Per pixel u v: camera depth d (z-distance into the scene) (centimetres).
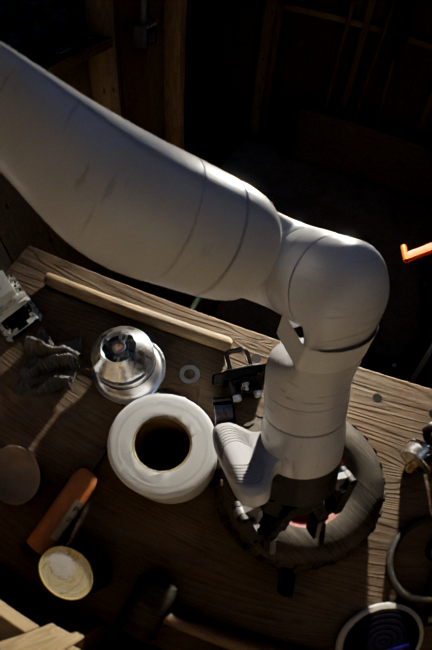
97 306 70.3
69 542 42.4
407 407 65.6
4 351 60.3
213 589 42.1
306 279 22.2
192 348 67.9
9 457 46.4
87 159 13.4
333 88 246.5
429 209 250.9
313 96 255.9
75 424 55.1
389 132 231.4
